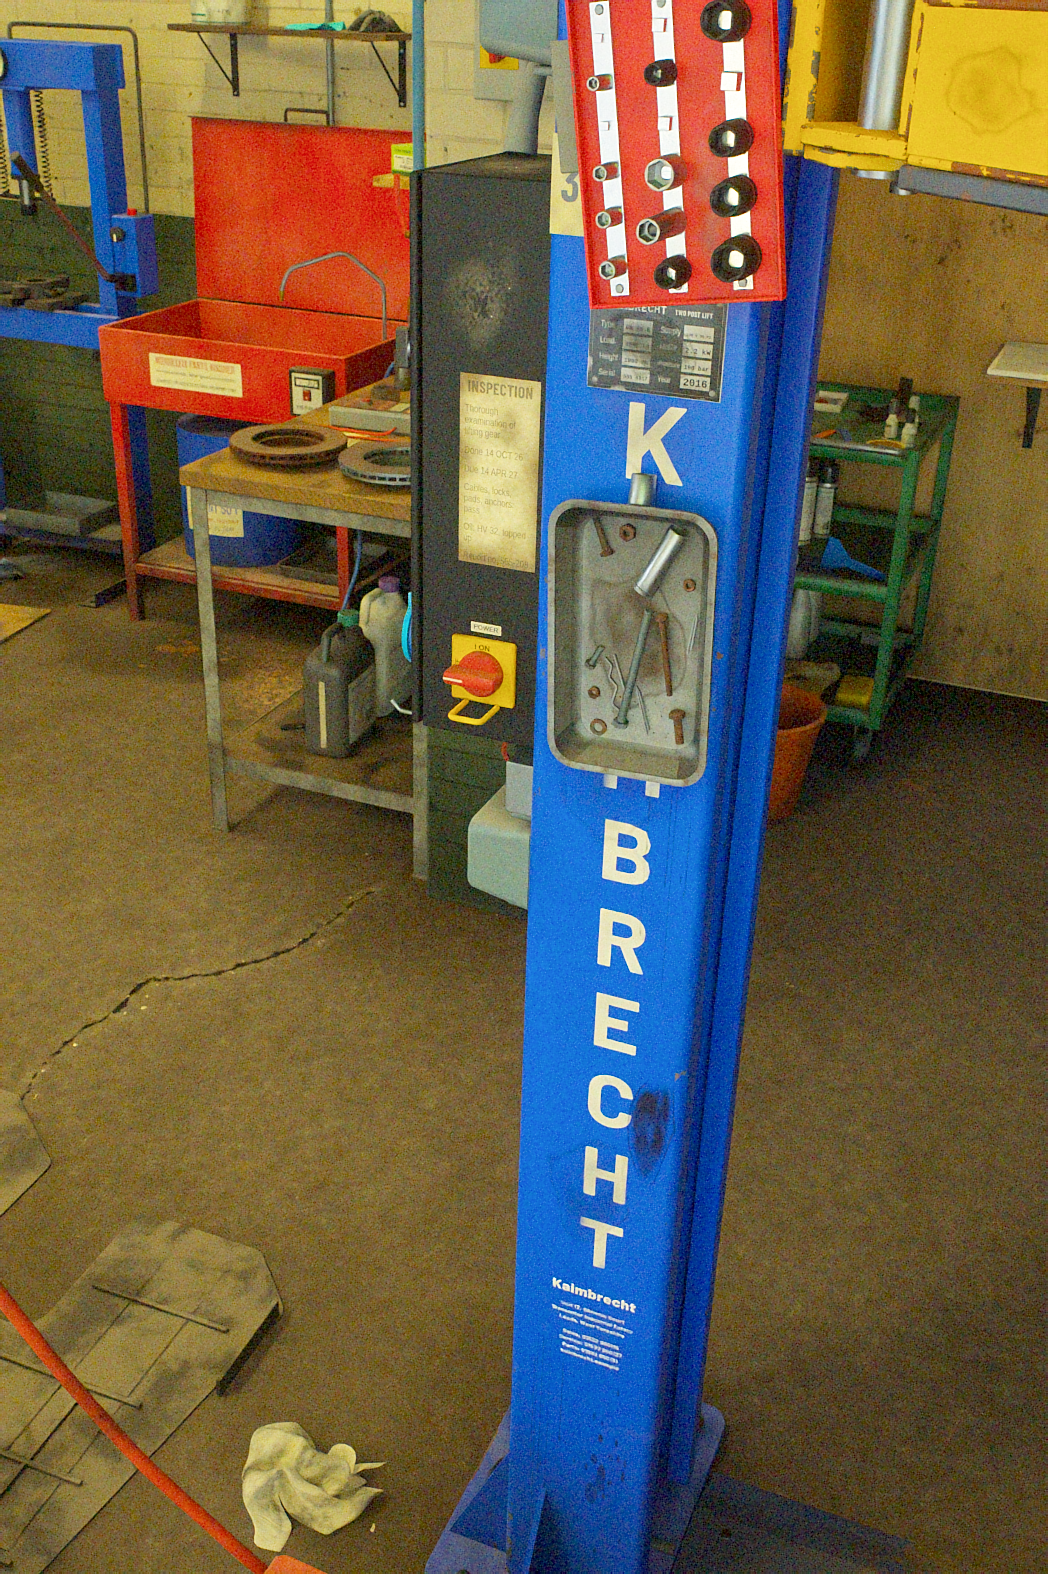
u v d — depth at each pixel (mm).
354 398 3727
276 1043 3018
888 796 4019
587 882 1518
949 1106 2912
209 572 3451
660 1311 1722
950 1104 2917
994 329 4201
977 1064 3029
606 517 1338
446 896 3493
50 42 4511
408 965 3269
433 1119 2833
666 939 1510
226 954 3284
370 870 3608
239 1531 2076
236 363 4387
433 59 2730
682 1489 2134
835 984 3256
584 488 1347
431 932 3384
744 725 1627
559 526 1330
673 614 1352
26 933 3331
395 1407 2263
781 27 1141
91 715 4300
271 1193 2649
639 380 1287
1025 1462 2213
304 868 3607
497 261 1305
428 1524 2094
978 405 4298
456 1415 2254
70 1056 2962
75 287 5261
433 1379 2310
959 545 4477
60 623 4887
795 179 1419
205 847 3678
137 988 3165
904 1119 2875
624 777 1452
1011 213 4068
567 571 1359
